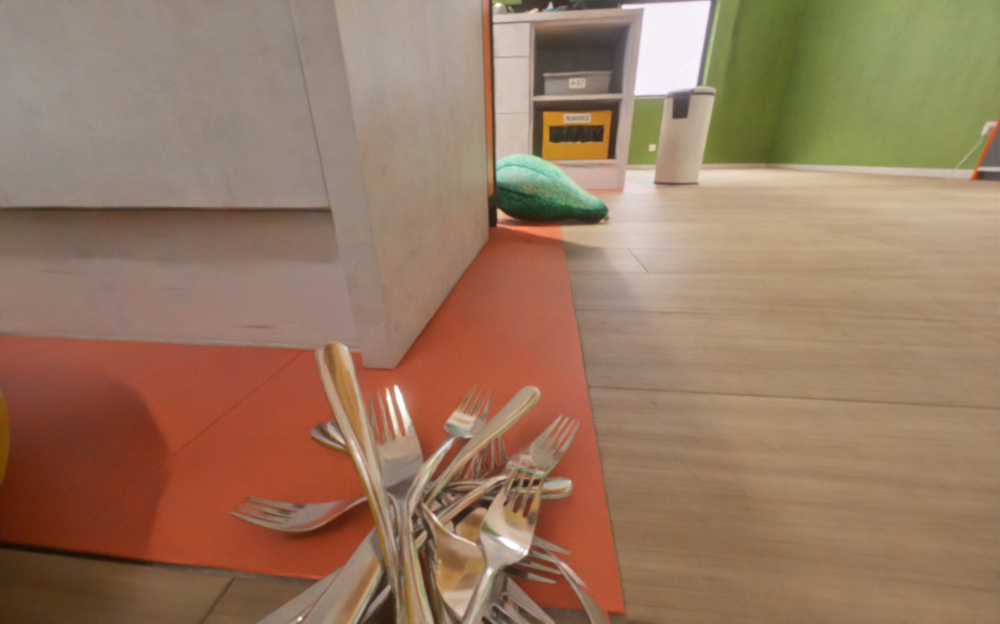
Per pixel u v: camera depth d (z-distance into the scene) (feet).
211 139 0.959
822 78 14.125
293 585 0.591
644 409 0.988
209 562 0.626
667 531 0.667
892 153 11.150
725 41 15.647
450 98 1.736
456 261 1.957
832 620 0.537
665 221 3.775
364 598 0.428
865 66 12.208
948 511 0.698
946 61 9.709
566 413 0.977
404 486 0.566
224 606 0.564
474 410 0.993
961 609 0.548
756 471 0.791
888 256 2.405
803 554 0.626
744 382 1.099
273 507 0.723
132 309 1.340
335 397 0.567
